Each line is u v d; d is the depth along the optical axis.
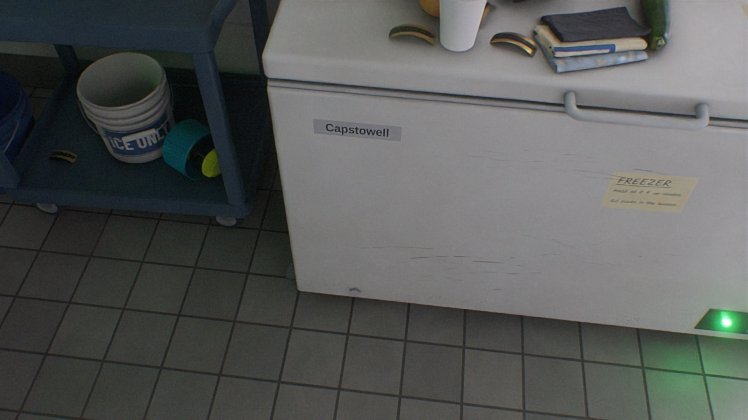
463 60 1.151
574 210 1.385
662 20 1.164
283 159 1.369
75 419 1.632
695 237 1.407
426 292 1.712
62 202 1.875
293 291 1.861
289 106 1.248
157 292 1.855
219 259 1.924
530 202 1.382
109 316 1.807
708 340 1.779
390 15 1.228
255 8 1.884
